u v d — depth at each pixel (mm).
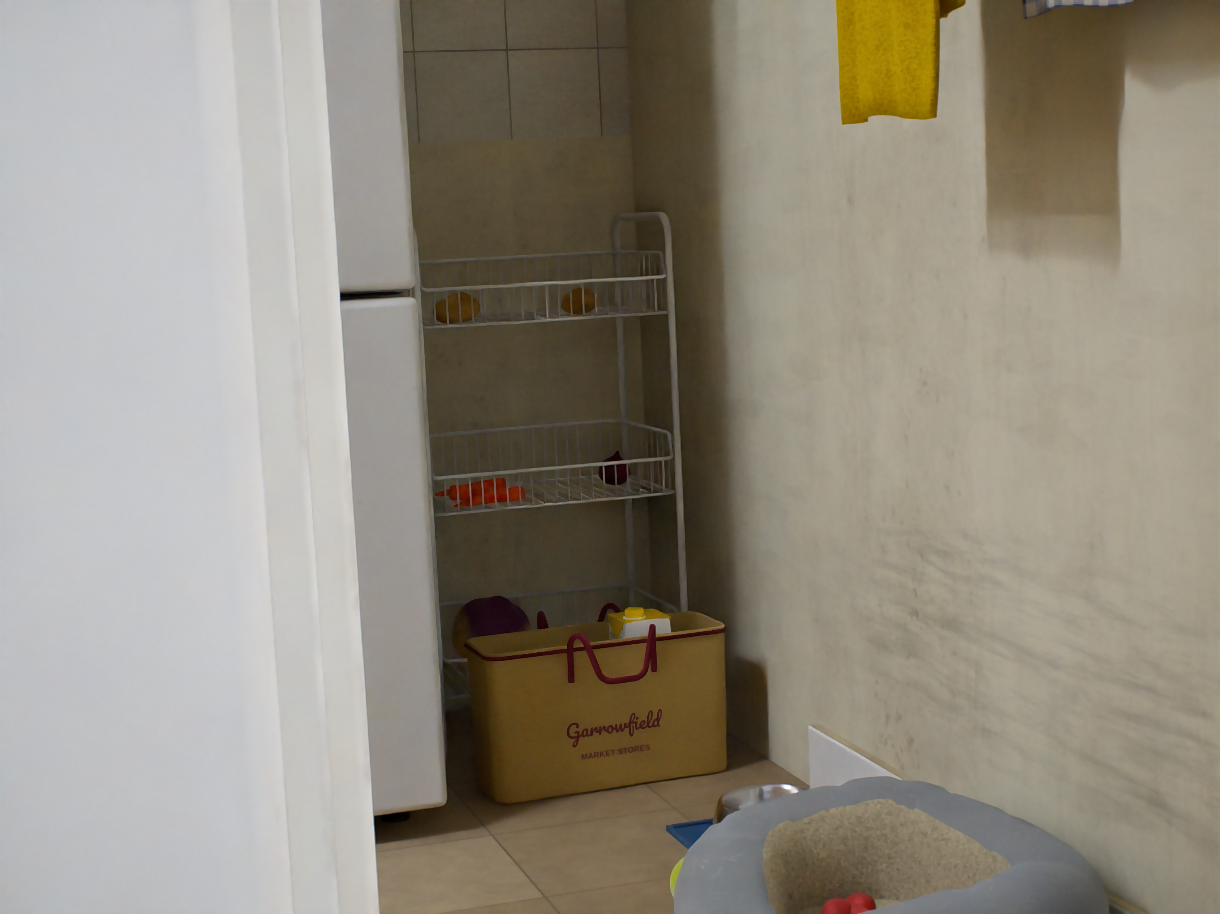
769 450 2681
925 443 2227
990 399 2072
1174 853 1809
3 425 166
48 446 167
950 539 2187
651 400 3147
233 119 171
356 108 2361
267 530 178
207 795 175
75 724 170
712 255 2829
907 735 2336
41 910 171
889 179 2259
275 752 178
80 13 164
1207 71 1661
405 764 2465
